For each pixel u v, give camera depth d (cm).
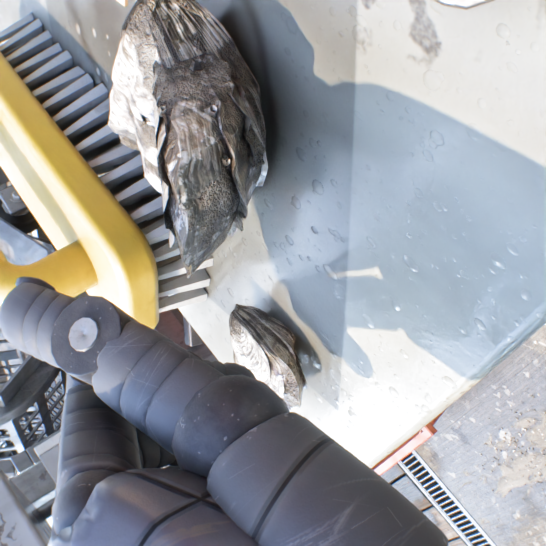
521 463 149.6
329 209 16.5
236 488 9.3
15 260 123.1
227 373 16.3
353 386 20.1
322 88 14.3
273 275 20.8
